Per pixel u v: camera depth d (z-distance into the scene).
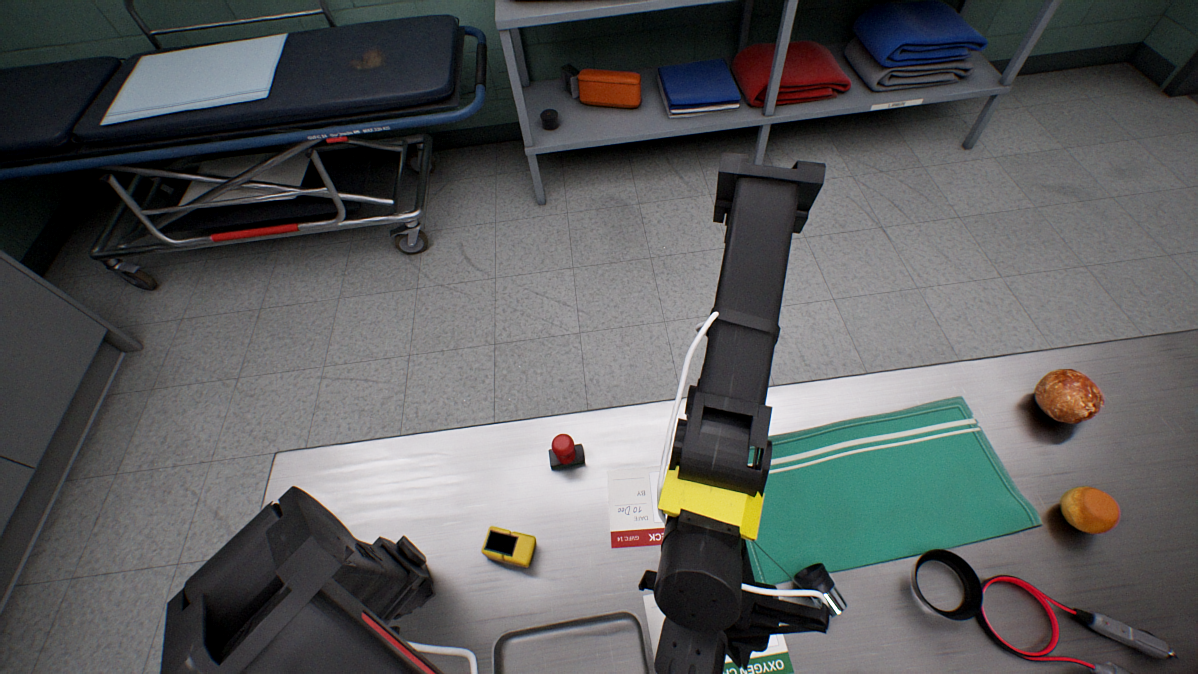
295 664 0.267
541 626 0.598
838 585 0.631
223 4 1.946
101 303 2.132
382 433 1.722
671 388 1.744
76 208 2.424
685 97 2.041
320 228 2.006
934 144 2.334
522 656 0.609
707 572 0.367
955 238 2.023
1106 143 2.264
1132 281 1.859
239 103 1.639
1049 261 1.932
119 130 1.617
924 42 1.937
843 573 0.638
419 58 1.720
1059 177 2.169
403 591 0.532
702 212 2.194
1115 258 1.920
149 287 2.121
